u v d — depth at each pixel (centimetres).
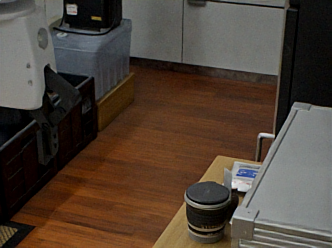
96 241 270.9
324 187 103.4
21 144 287.2
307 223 95.5
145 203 293.6
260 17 378.4
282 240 95.9
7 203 279.7
